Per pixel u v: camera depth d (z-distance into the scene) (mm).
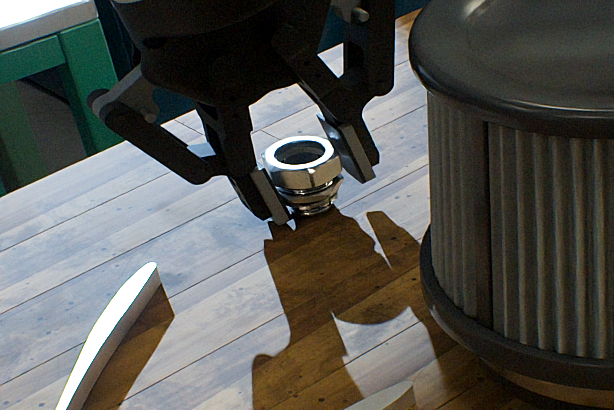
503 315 475
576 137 401
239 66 557
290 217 616
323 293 579
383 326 555
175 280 599
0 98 2013
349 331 555
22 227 650
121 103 558
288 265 599
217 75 555
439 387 521
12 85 2015
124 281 603
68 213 656
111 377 549
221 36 556
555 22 455
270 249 610
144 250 622
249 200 608
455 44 445
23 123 2058
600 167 413
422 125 684
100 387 545
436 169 468
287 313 570
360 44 592
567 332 460
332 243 608
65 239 637
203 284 594
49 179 684
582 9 460
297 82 583
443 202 470
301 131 694
